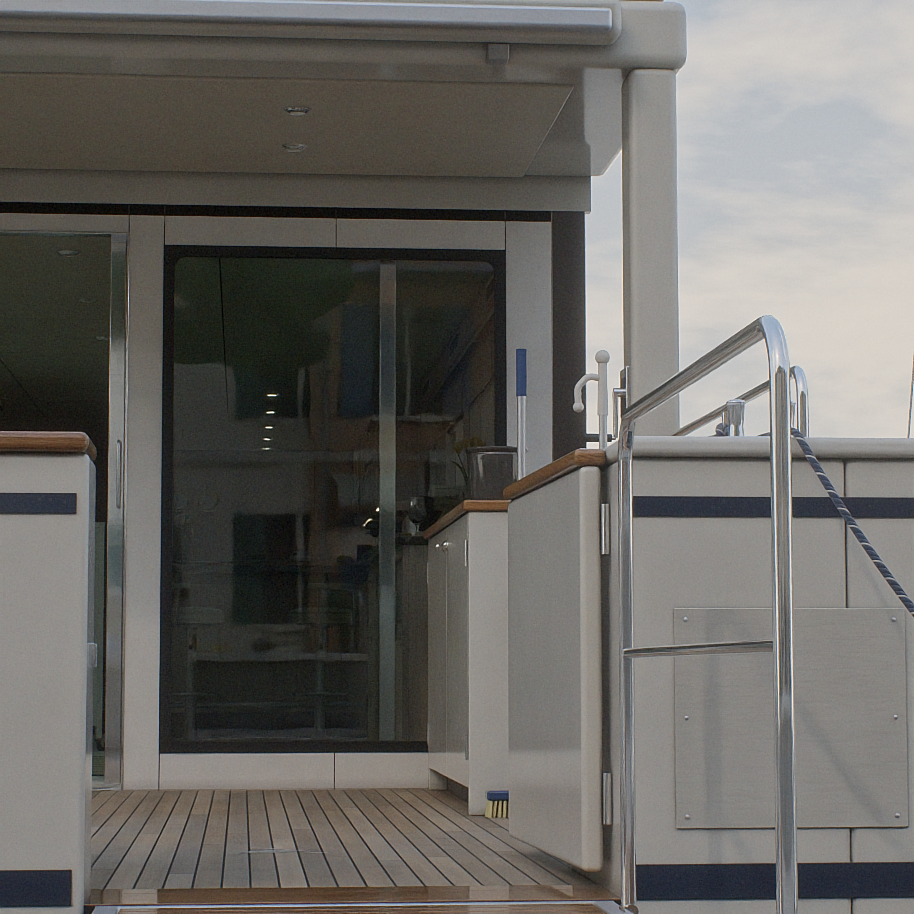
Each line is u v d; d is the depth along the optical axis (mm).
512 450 6929
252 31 6439
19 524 3971
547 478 4524
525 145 7565
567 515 4328
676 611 4056
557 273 8073
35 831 3927
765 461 4101
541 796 4589
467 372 10404
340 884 4301
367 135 7420
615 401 6629
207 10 6342
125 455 7876
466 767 6418
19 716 3942
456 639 6743
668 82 6644
